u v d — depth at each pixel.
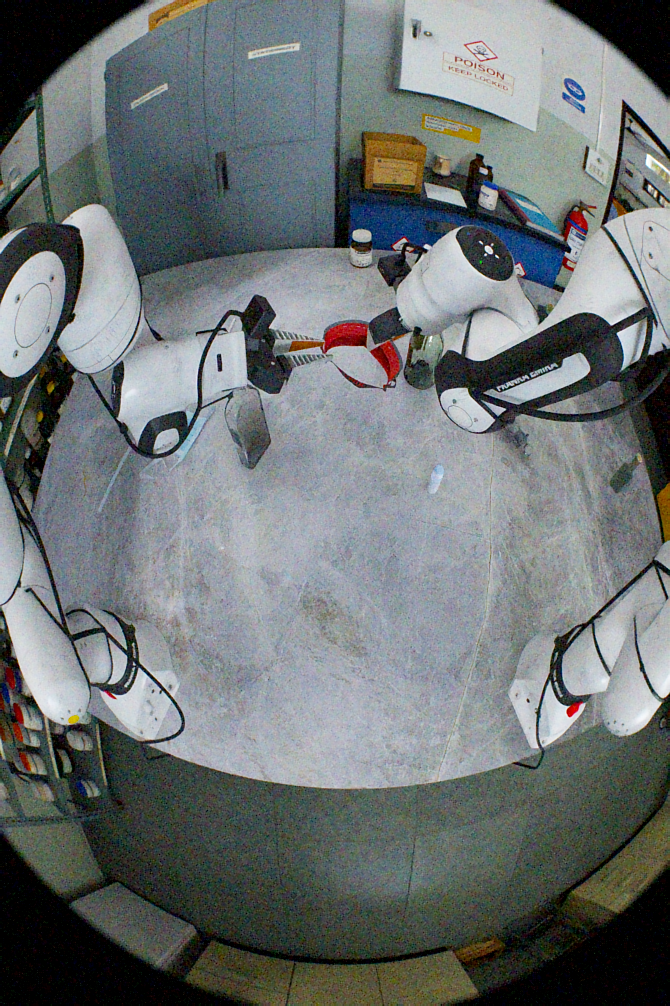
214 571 0.619
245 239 1.092
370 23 0.408
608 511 0.687
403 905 0.658
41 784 0.299
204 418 0.745
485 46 0.328
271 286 0.959
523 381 0.283
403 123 0.981
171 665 0.533
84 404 0.782
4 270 0.056
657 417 1.654
